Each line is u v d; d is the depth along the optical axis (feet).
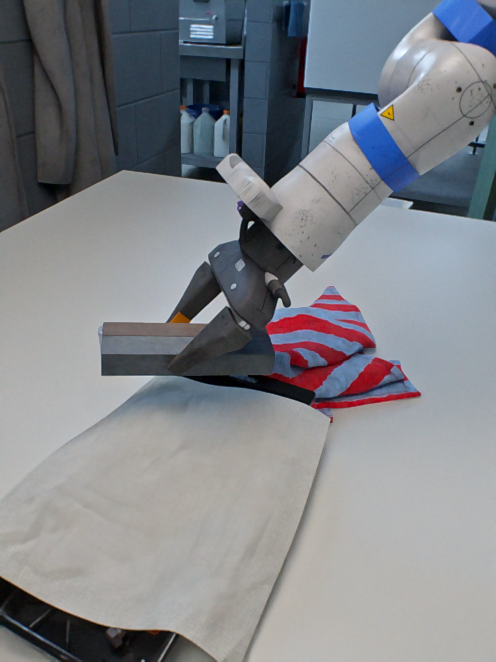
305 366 1.887
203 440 1.573
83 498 1.395
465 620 1.273
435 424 1.885
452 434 1.844
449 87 1.215
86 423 1.814
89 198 3.782
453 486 1.641
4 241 3.085
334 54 9.128
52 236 3.173
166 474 1.487
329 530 1.487
